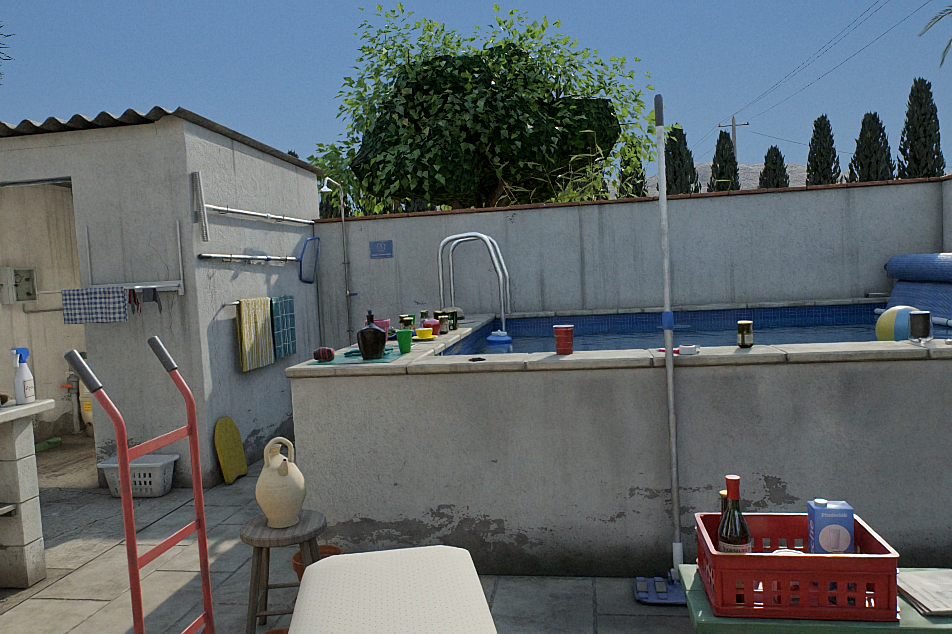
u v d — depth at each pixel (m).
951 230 5.377
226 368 4.745
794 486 2.767
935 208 5.516
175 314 4.453
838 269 5.662
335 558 1.885
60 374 6.407
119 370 4.546
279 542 2.388
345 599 1.619
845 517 1.740
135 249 4.465
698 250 5.829
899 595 1.705
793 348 2.842
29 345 6.067
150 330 4.490
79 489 4.616
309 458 3.089
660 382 2.821
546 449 2.916
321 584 1.730
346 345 6.386
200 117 4.463
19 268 5.821
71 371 6.395
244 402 4.975
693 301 5.865
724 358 2.755
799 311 5.544
